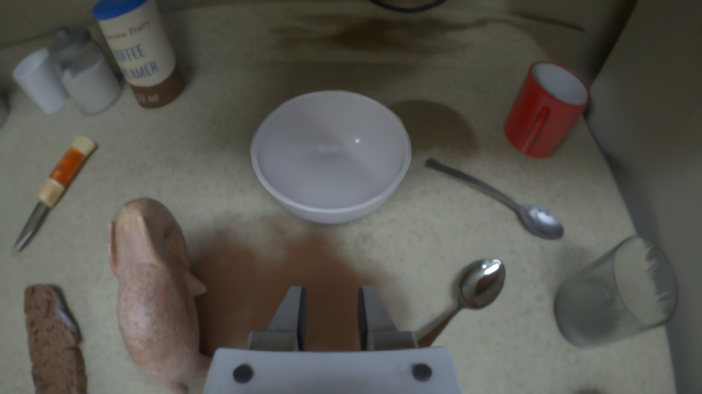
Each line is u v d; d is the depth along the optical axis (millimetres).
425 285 299
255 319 280
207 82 463
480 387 245
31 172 369
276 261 312
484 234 329
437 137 403
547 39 426
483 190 360
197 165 376
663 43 286
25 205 338
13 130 421
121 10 298
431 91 453
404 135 295
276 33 446
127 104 441
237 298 290
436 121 419
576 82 342
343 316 283
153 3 333
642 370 234
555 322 274
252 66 483
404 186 362
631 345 251
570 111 313
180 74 428
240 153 386
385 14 419
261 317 281
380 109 318
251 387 87
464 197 354
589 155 394
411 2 410
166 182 362
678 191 283
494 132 411
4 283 275
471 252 318
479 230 332
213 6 407
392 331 121
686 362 229
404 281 302
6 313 255
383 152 332
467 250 319
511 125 386
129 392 233
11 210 332
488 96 452
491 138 405
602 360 247
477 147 396
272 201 349
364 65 484
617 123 395
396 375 93
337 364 97
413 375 92
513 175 372
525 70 478
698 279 239
